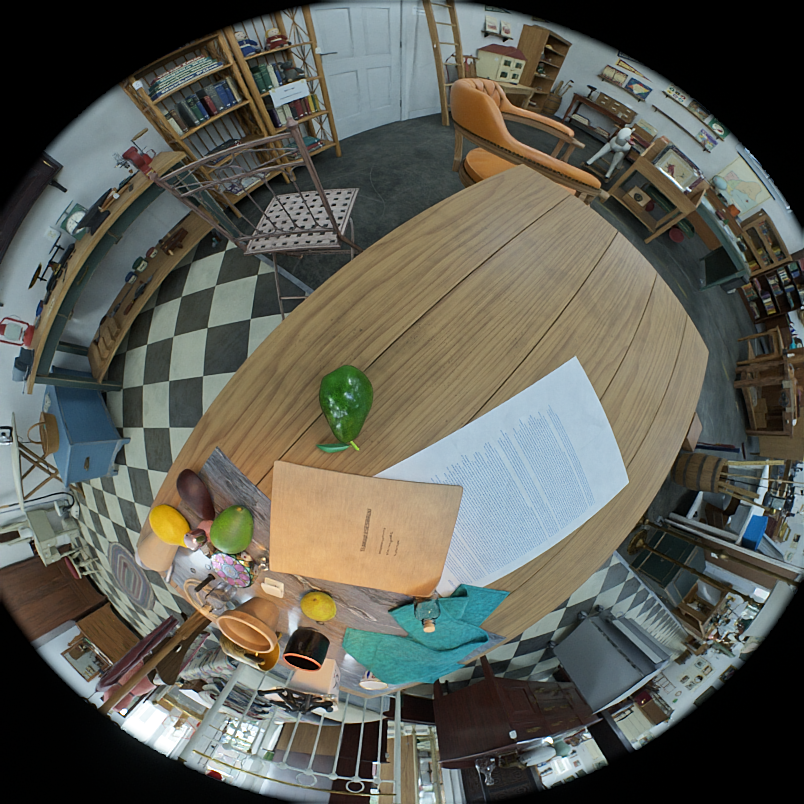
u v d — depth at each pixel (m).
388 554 0.336
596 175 1.186
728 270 0.665
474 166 0.589
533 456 0.344
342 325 0.354
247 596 0.335
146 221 0.742
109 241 0.458
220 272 1.147
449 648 0.300
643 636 0.491
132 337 1.141
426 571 0.329
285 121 0.649
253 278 1.142
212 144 0.593
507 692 0.589
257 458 0.348
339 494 0.341
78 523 1.083
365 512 0.339
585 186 0.379
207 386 1.120
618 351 0.350
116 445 0.999
